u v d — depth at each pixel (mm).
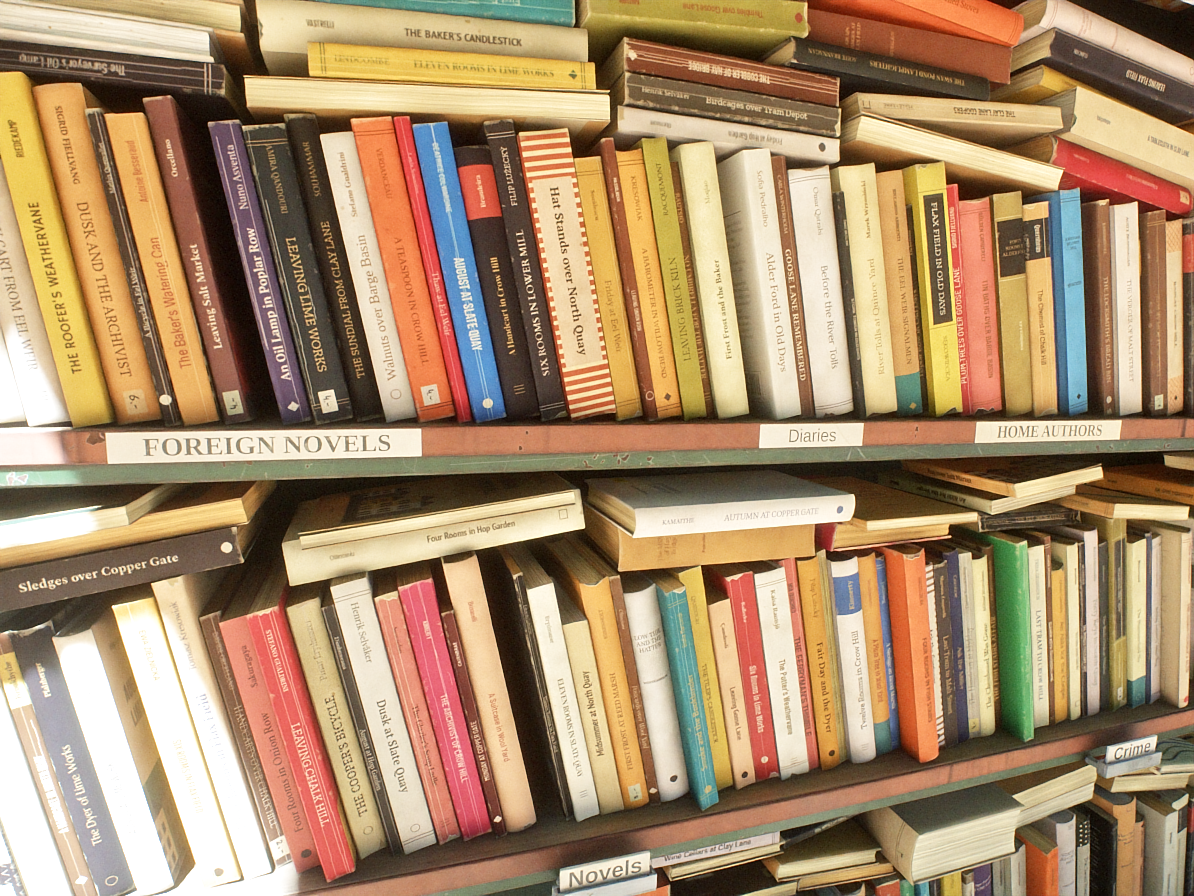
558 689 556
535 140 478
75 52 410
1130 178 663
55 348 410
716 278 535
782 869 660
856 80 566
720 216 531
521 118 481
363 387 479
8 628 444
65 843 465
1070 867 791
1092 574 726
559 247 495
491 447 486
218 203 501
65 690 453
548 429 496
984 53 599
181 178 424
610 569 575
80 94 400
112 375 426
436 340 486
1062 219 633
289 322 457
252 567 591
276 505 728
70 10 405
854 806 643
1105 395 694
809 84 547
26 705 447
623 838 567
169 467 429
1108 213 661
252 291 440
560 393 519
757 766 635
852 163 622
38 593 437
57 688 449
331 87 443
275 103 436
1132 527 765
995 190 654
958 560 669
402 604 510
